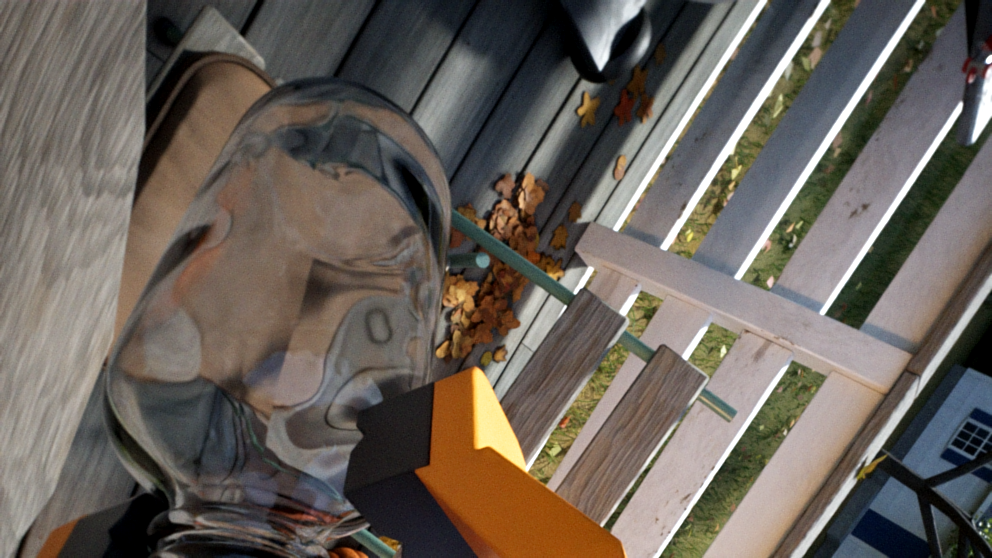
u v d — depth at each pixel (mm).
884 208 1138
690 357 3276
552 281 662
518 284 1378
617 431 661
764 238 1273
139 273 439
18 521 305
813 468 1157
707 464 1262
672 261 1320
